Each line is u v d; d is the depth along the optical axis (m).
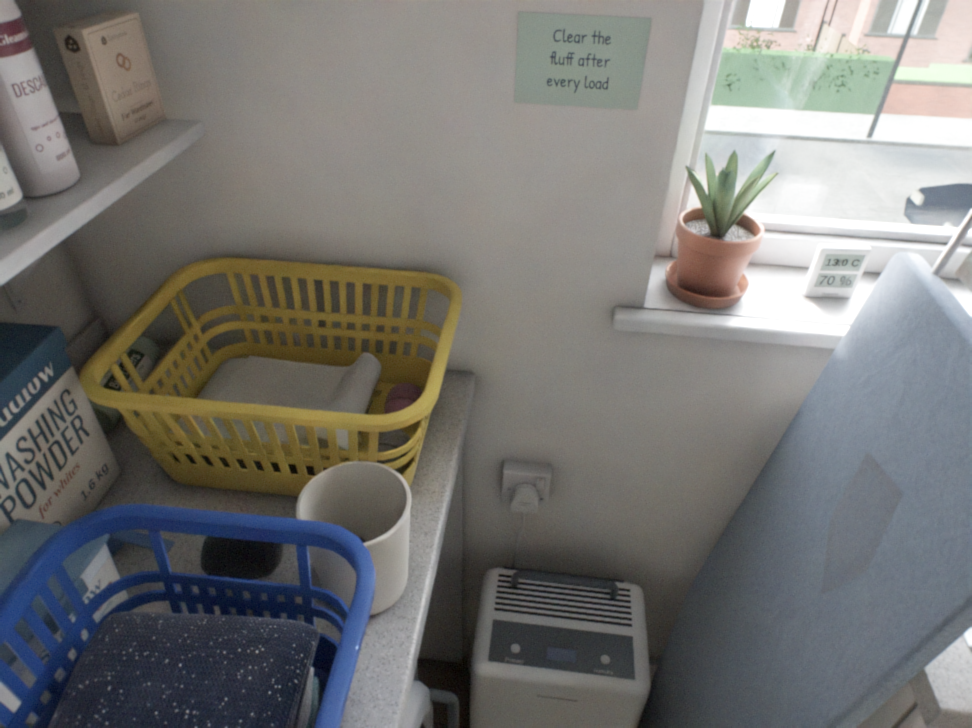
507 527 1.322
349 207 0.935
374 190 0.915
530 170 0.872
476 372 1.090
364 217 0.942
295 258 0.997
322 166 0.902
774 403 1.057
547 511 1.279
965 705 0.697
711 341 1.000
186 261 1.023
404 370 1.037
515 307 1.004
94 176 0.685
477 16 0.767
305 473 0.819
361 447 0.940
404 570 0.734
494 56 0.792
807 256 1.069
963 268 0.682
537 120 0.831
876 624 0.674
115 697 0.534
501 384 1.099
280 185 0.927
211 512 0.613
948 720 0.702
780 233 1.068
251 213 0.959
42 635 0.565
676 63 0.773
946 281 1.059
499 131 0.845
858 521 0.738
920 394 0.677
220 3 0.792
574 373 1.067
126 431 0.959
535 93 0.811
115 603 0.713
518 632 1.178
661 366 1.039
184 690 0.538
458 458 0.961
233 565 0.735
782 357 1.002
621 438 1.141
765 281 1.045
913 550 0.642
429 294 1.008
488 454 1.203
